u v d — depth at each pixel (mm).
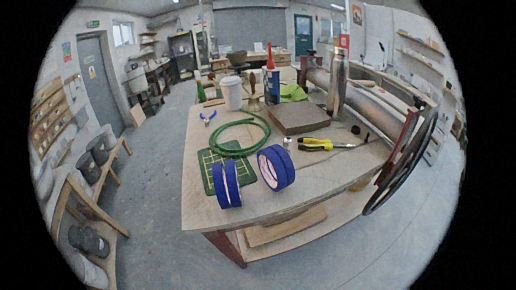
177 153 1825
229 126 584
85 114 1169
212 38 4483
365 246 747
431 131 336
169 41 3845
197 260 859
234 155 446
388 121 372
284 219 834
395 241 647
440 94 789
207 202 341
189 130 590
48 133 503
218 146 482
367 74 2386
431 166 1031
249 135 530
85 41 1023
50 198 236
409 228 656
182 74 4550
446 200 512
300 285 657
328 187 338
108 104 1988
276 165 296
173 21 3737
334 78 467
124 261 719
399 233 682
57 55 433
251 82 605
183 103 3064
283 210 316
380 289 368
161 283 654
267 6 3904
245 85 1177
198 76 785
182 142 1995
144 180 1492
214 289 678
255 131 542
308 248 875
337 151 427
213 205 334
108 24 1381
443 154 1050
